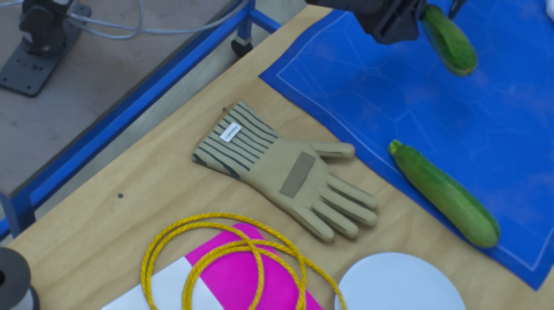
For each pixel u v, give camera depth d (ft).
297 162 3.409
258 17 7.022
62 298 3.048
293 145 3.474
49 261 3.137
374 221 3.265
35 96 3.687
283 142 3.493
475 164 3.595
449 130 3.702
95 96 3.725
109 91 3.750
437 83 3.865
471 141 3.675
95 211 3.290
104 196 3.337
